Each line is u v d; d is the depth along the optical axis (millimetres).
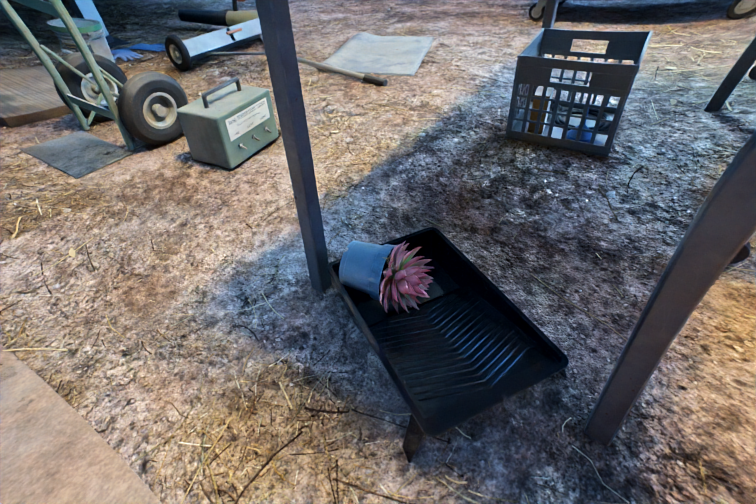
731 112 1544
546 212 1172
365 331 791
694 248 452
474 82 1941
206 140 1395
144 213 1273
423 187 1302
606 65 1236
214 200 1307
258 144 1506
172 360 864
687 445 698
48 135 1725
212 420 761
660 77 1847
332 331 897
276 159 1487
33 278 1078
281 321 926
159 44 2700
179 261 1097
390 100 1836
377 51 2365
